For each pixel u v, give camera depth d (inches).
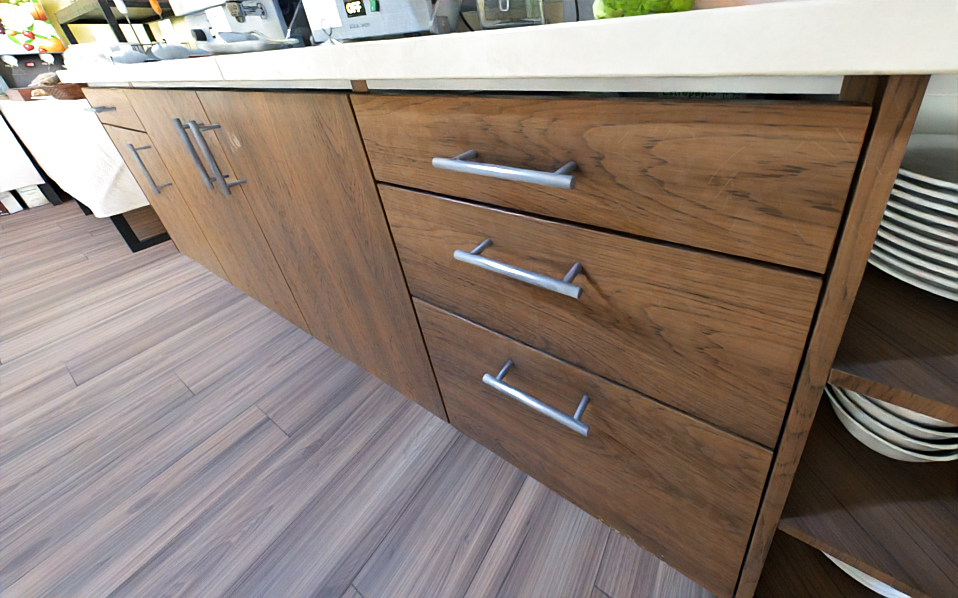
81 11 68.95
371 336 30.15
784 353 11.72
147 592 23.92
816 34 7.29
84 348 45.45
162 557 25.57
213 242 45.10
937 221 12.30
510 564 24.01
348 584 23.63
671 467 16.98
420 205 18.89
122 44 43.18
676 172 11.15
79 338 47.22
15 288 59.41
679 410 15.36
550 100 12.40
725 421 14.15
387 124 17.57
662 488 17.99
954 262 12.25
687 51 8.60
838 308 10.32
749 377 12.78
